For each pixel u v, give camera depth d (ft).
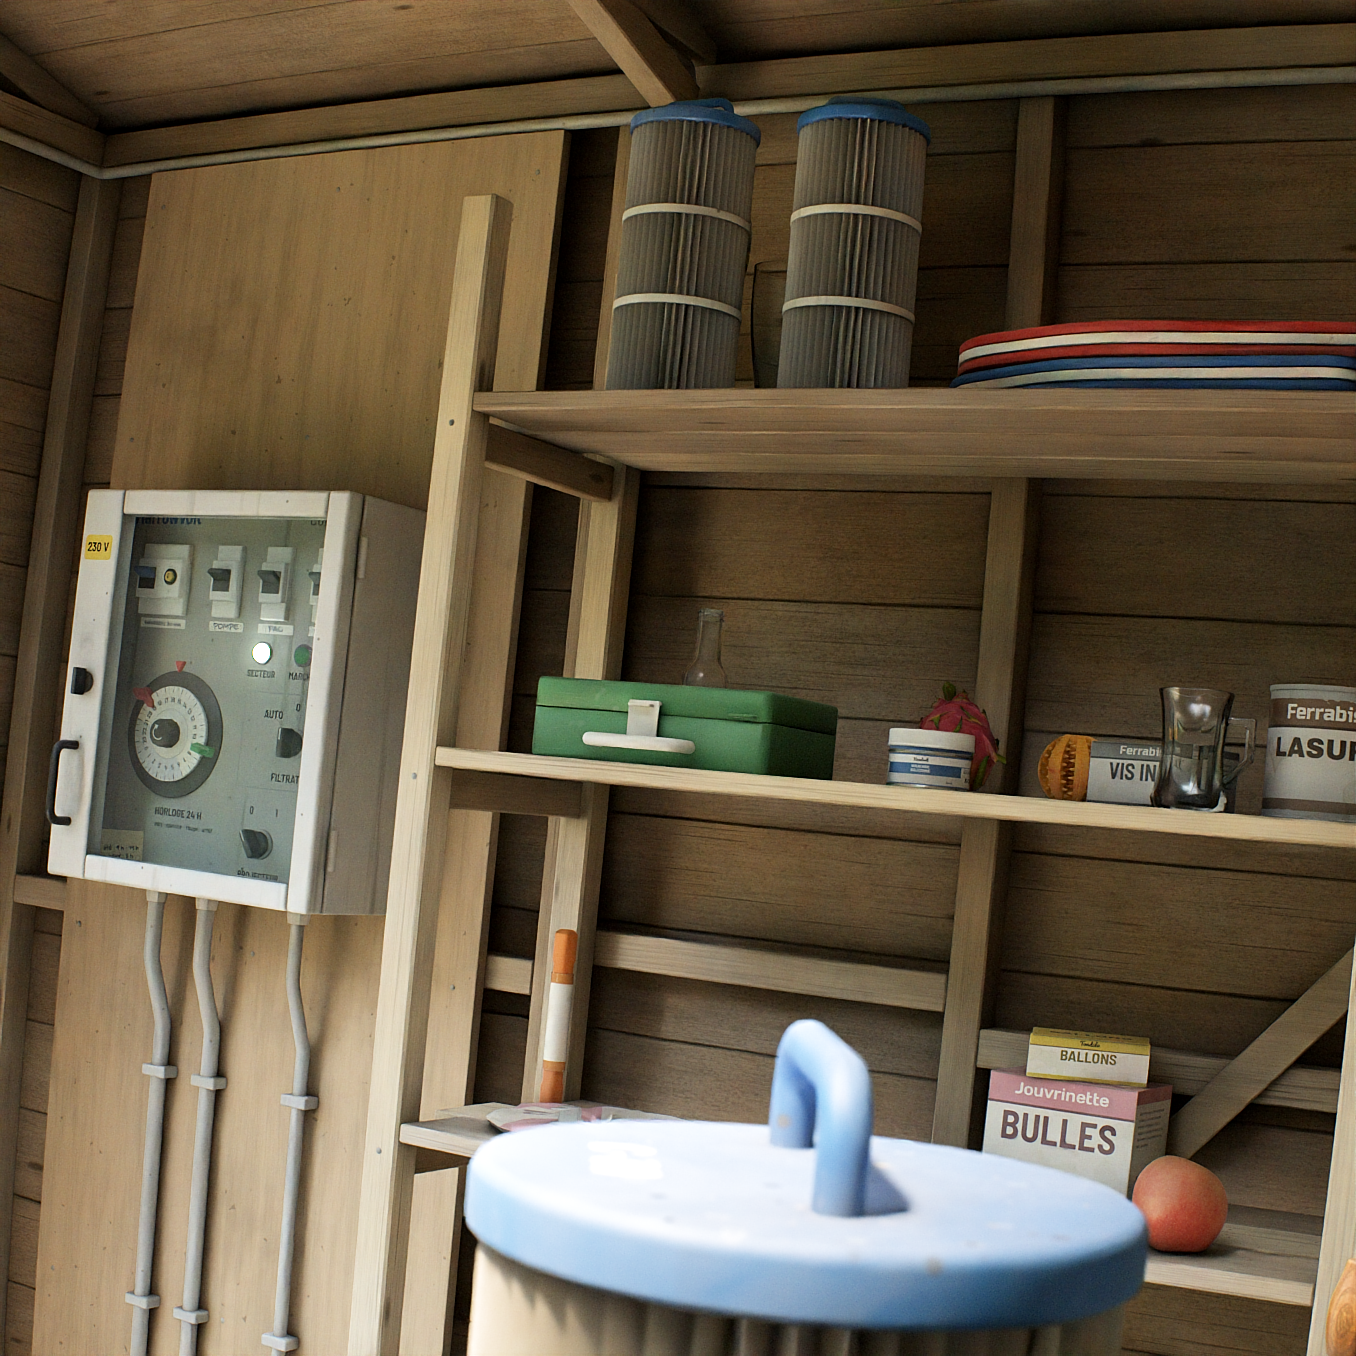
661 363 6.581
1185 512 6.752
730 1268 1.105
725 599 7.540
